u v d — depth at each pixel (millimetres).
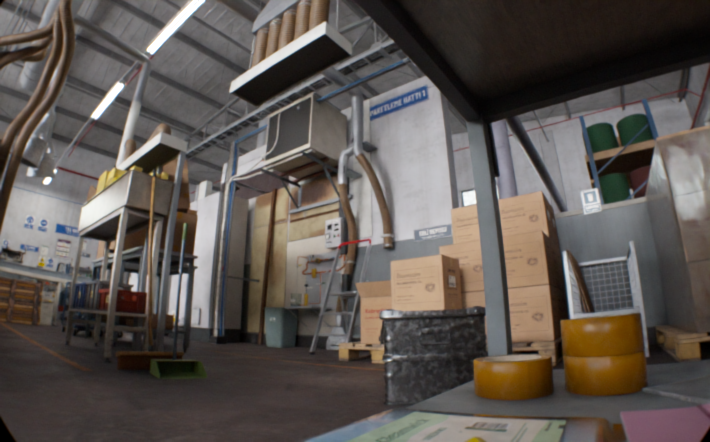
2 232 8409
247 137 5340
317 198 5012
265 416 1083
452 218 3045
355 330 4141
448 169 3912
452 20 589
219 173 13743
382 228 4256
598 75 669
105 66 7936
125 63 7811
